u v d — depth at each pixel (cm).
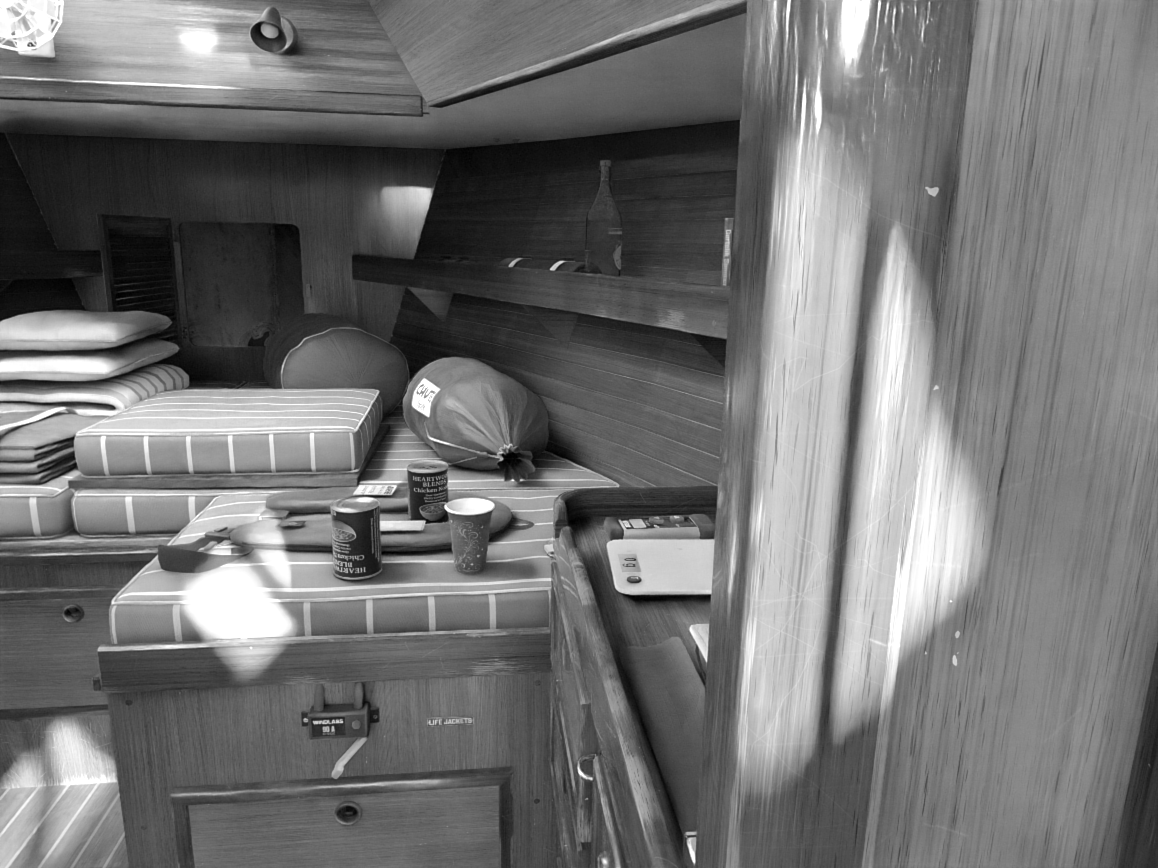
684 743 68.6
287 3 161.8
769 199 18.7
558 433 216.3
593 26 103.0
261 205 294.8
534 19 114.4
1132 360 21.2
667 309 156.0
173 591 124.9
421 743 132.0
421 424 199.3
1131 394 21.4
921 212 18.7
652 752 68.7
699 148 187.6
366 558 129.1
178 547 137.6
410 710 130.4
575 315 218.1
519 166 257.2
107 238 251.1
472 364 208.3
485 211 269.1
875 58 17.7
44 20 155.6
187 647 121.3
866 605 20.9
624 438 194.7
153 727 125.5
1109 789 24.4
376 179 297.7
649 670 79.9
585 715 86.0
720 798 22.9
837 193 18.3
